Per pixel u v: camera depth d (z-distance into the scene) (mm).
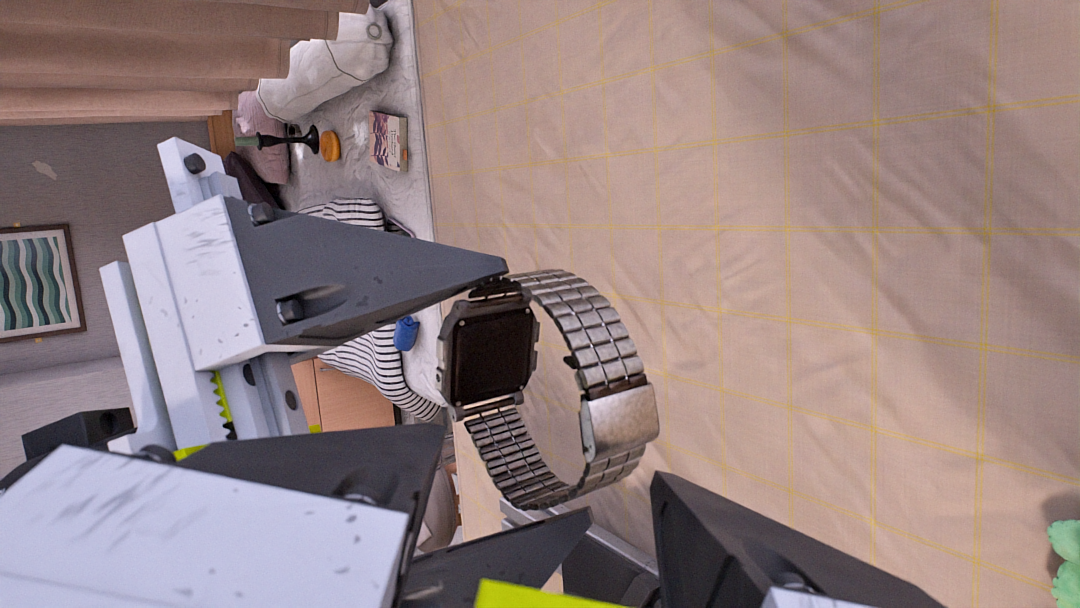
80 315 3035
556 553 181
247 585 72
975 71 332
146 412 187
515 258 705
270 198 2663
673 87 493
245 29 1338
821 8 392
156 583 70
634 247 552
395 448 124
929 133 353
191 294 186
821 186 408
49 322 2984
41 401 2732
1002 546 353
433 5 771
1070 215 309
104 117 2571
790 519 463
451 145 784
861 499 417
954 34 337
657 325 544
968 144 339
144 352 190
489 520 844
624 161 547
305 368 2874
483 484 843
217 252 186
